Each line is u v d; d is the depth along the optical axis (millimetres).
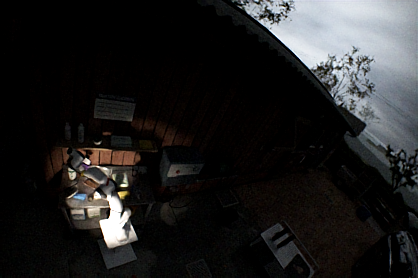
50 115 1270
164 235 2365
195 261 2163
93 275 1429
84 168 1791
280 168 4630
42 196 1868
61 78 1144
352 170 7654
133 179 2044
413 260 1063
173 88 1729
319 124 4549
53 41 931
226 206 3351
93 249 1710
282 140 3378
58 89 1195
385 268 1486
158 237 2296
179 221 2696
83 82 1269
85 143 1504
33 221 1508
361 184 5977
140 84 1540
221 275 2079
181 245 2325
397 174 7548
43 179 1604
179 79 1691
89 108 1440
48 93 1150
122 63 1340
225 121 2398
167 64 1532
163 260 2012
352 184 6395
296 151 4396
